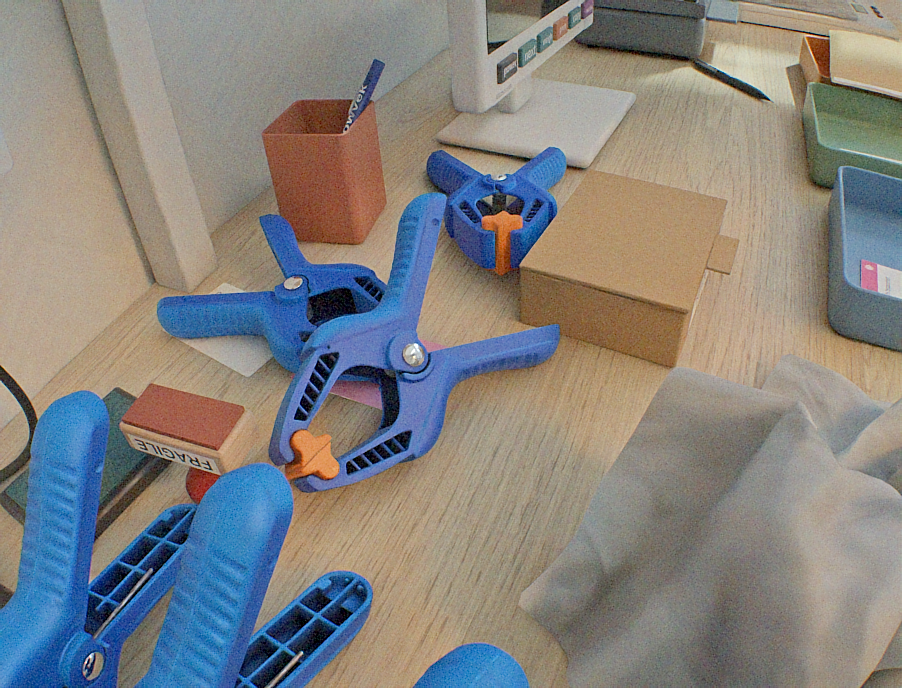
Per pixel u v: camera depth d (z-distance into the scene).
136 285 0.462
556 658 0.251
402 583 0.283
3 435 0.363
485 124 0.608
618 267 0.372
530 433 0.343
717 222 0.403
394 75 0.744
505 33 0.488
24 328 0.376
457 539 0.299
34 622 0.195
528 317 0.404
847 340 0.376
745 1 0.903
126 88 0.357
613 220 0.410
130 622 0.241
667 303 0.345
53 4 0.333
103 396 0.385
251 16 0.500
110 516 0.309
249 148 0.544
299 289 0.389
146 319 0.441
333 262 0.475
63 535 0.207
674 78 0.724
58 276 0.394
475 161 0.580
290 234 0.440
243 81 0.514
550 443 0.337
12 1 0.307
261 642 0.240
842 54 0.647
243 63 0.508
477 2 0.438
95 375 0.400
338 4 0.606
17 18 0.314
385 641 0.262
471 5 0.440
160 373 0.397
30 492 0.210
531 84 0.683
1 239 0.346
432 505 0.314
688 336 0.390
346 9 0.621
